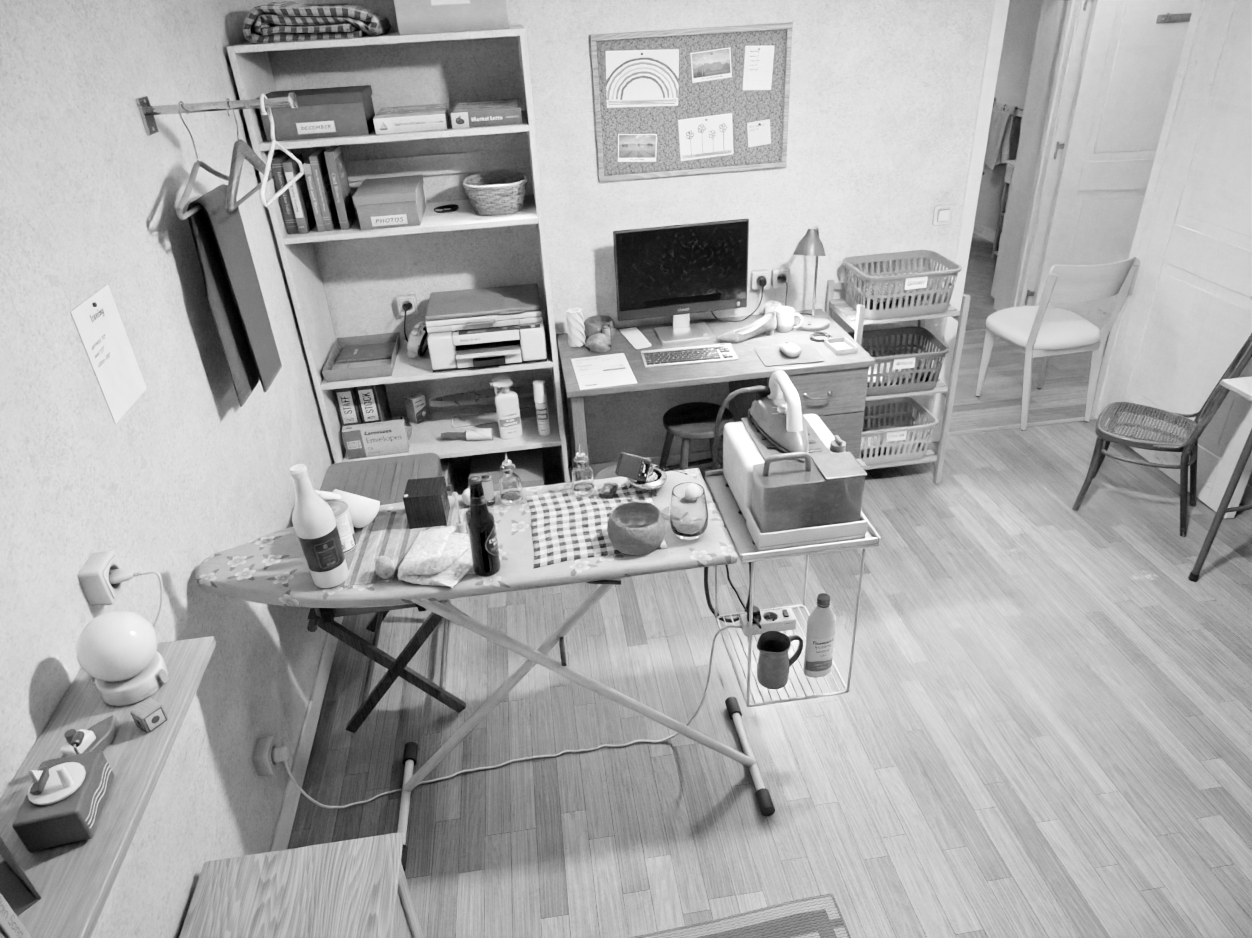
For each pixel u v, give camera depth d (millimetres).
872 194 3408
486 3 2561
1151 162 4656
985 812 2254
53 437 1415
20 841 1121
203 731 1859
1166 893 2034
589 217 3294
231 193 1865
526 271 3365
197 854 1765
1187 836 2163
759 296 3558
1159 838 2162
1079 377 4595
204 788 1832
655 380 3028
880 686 2672
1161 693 2589
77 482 1472
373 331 3399
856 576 3168
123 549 1603
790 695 2658
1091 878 2077
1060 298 3769
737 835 2231
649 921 2037
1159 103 4505
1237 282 3188
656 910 2060
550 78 3029
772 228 3420
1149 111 4525
